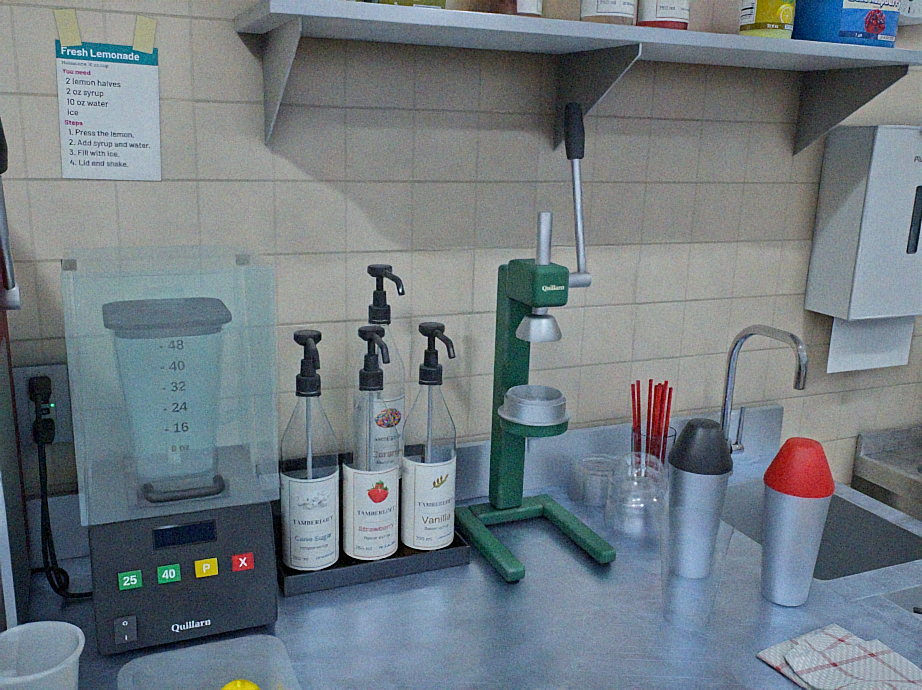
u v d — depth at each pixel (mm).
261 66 1230
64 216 1177
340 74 1276
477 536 1320
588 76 1323
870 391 1875
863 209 1587
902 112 1720
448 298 1431
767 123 1598
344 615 1144
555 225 1476
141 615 1031
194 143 1220
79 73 1142
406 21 1045
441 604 1178
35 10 1107
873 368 1862
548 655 1070
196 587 1051
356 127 1303
